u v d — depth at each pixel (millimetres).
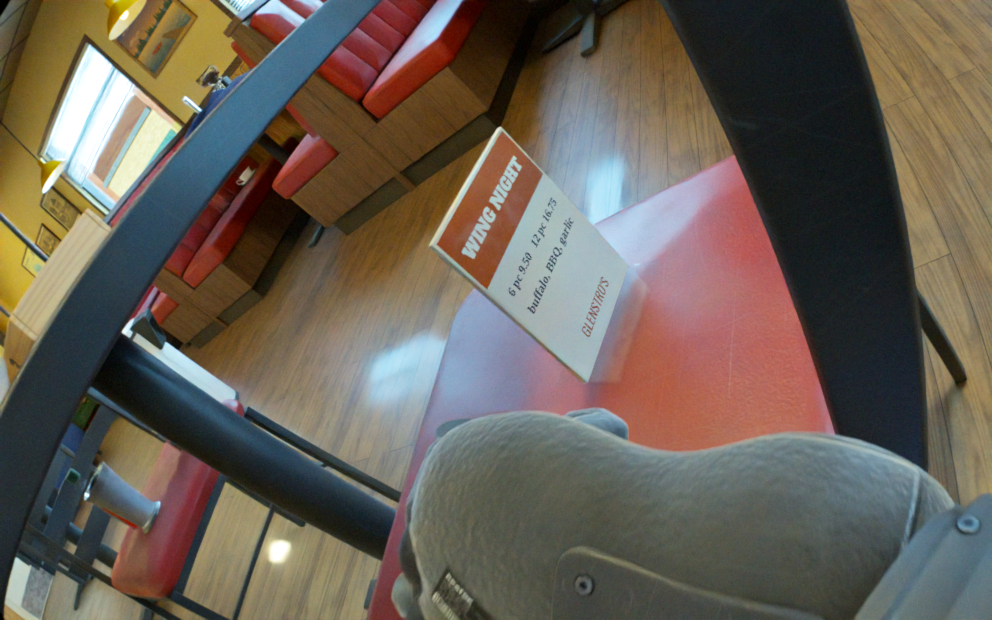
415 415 1499
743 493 75
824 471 73
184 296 3582
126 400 616
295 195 2801
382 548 806
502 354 522
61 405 209
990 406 588
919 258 788
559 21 2864
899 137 941
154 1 3220
